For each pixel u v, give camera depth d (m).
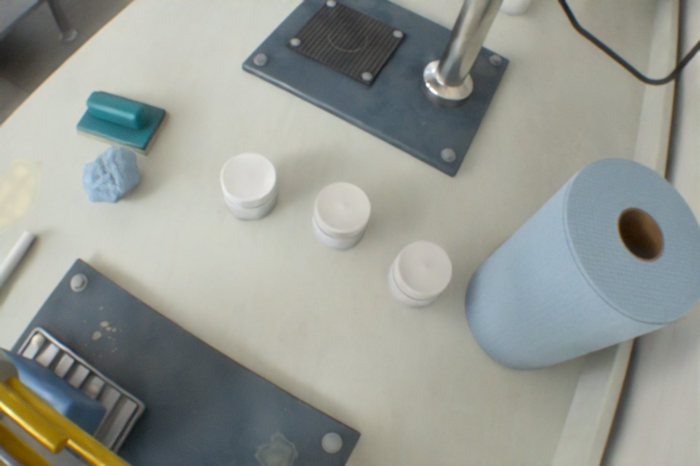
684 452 0.301
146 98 0.531
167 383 0.394
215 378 0.402
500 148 0.570
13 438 0.150
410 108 0.561
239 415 0.392
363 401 0.423
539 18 0.697
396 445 0.410
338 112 0.545
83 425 0.327
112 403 0.369
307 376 0.426
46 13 1.719
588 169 0.321
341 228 0.444
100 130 0.488
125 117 0.475
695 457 0.288
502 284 0.389
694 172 0.487
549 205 0.336
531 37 0.672
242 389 0.402
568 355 0.376
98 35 0.565
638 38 0.724
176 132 0.517
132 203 0.474
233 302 0.446
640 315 0.277
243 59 0.575
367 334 0.451
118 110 0.473
